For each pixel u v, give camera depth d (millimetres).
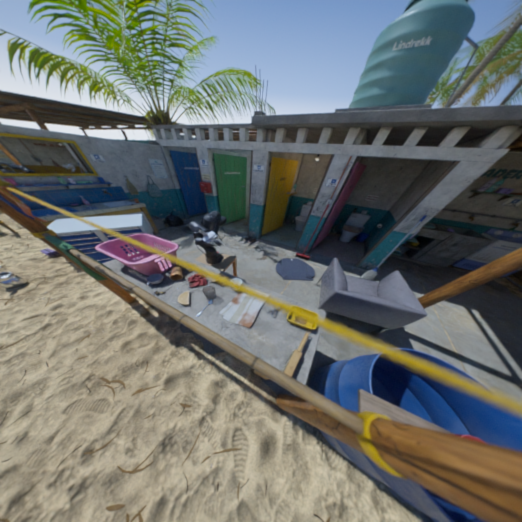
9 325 1405
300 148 1940
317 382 1058
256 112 1787
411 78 1544
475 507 170
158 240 1287
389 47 1497
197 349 1345
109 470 805
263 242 3305
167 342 1376
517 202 2398
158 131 2799
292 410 753
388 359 902
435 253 2847
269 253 2911
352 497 788
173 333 1451
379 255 2387
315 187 3608
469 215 2739
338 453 908
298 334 850
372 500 784
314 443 933
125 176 2725
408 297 1287
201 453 873
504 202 2458
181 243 2991
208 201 3350
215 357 1302
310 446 922
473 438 451
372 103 1752
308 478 829
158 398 1057
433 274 2704
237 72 3445
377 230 3263
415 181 2716
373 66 1631
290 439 940
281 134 1935
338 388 800
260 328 864
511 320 1912
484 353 1513
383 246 2269
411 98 1654
